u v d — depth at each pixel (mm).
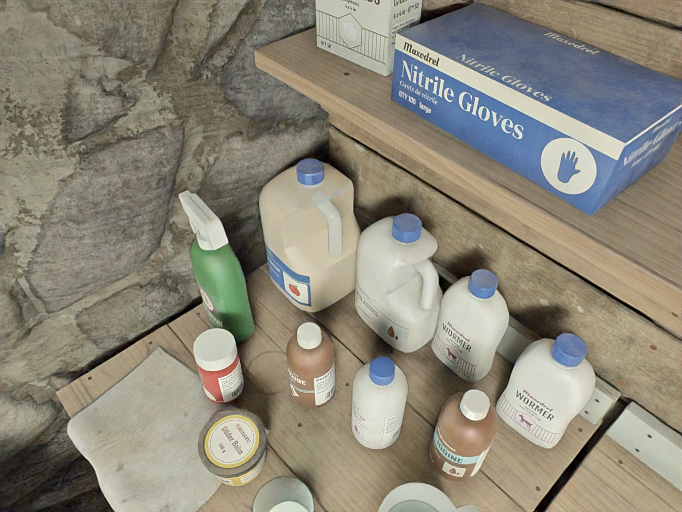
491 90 448
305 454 757
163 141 751
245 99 821
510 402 750
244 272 1049
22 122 626
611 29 516
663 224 424
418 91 518
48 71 609
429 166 506
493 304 724
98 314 852
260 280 987
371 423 698
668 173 470
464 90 471
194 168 838
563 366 650
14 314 743
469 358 792
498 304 727
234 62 770
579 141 405
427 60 489
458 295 745
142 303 898
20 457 920
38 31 583
